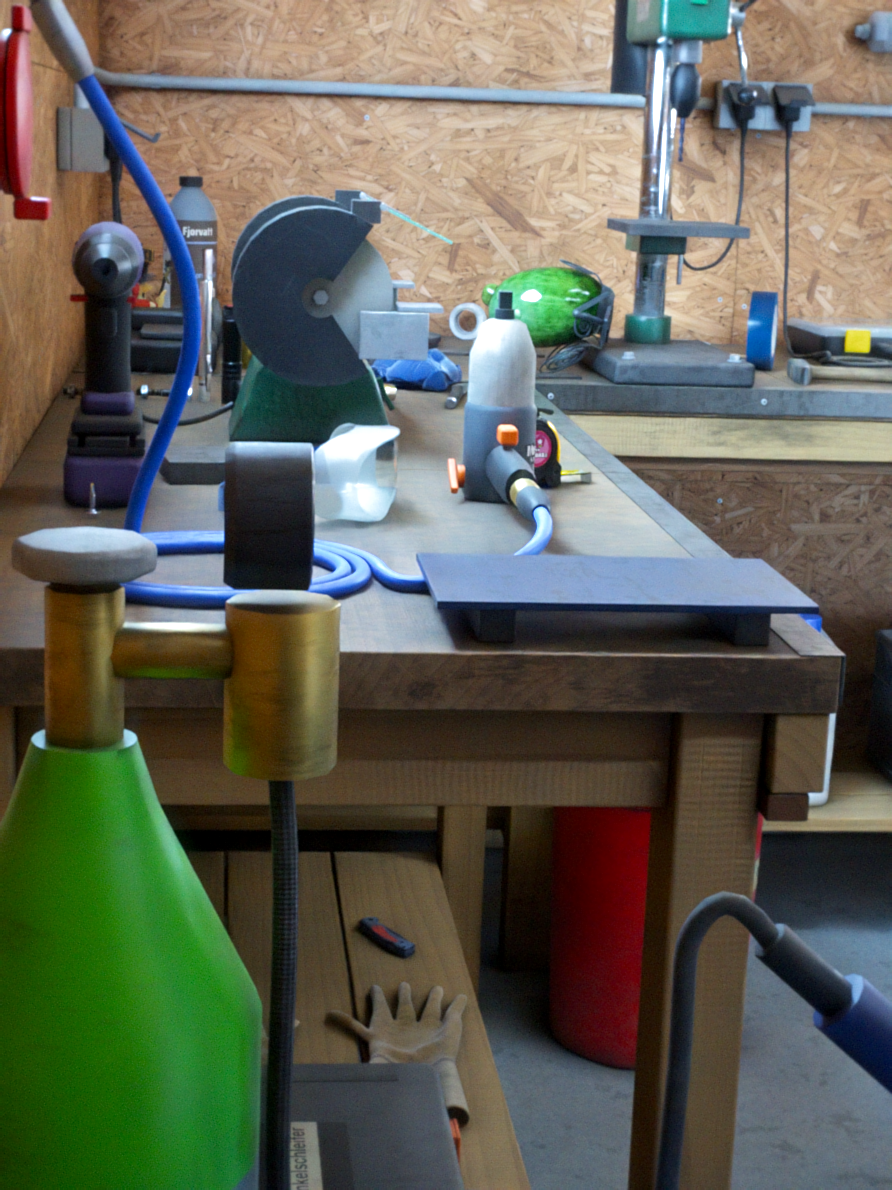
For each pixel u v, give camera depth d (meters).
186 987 0.791
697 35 2.884
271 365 2.138
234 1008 0.810
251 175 3.435
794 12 3.465
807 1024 2.980
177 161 3.418
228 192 3.437
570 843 2.798
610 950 2.779
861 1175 2.549
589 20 3.435
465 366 3.075
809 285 3.568
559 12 3.427
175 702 1.374
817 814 3.208
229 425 2.363
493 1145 2.119
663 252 3.074
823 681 1.416
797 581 3.681
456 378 2.799
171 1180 0.787
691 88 2.926
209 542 1.670
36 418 2.310
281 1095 0.823
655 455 2.934
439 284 3.505
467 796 1.451
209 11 3.372
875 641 3.720
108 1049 0.770
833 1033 1.055
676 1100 1.067
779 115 3.446
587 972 2.808
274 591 0.821
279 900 0.814
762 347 3.128
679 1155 1.075
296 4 3.383
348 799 1.442
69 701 0.791
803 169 3.523
